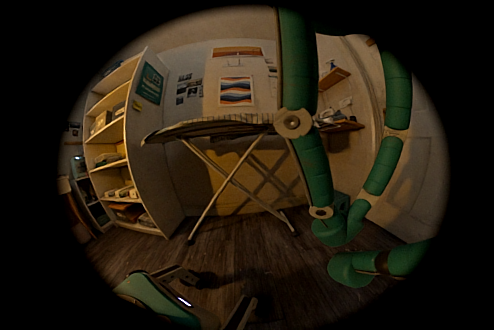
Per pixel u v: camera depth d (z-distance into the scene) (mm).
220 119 333
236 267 367
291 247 484
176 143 697
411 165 210
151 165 534
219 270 340
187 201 842
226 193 865
